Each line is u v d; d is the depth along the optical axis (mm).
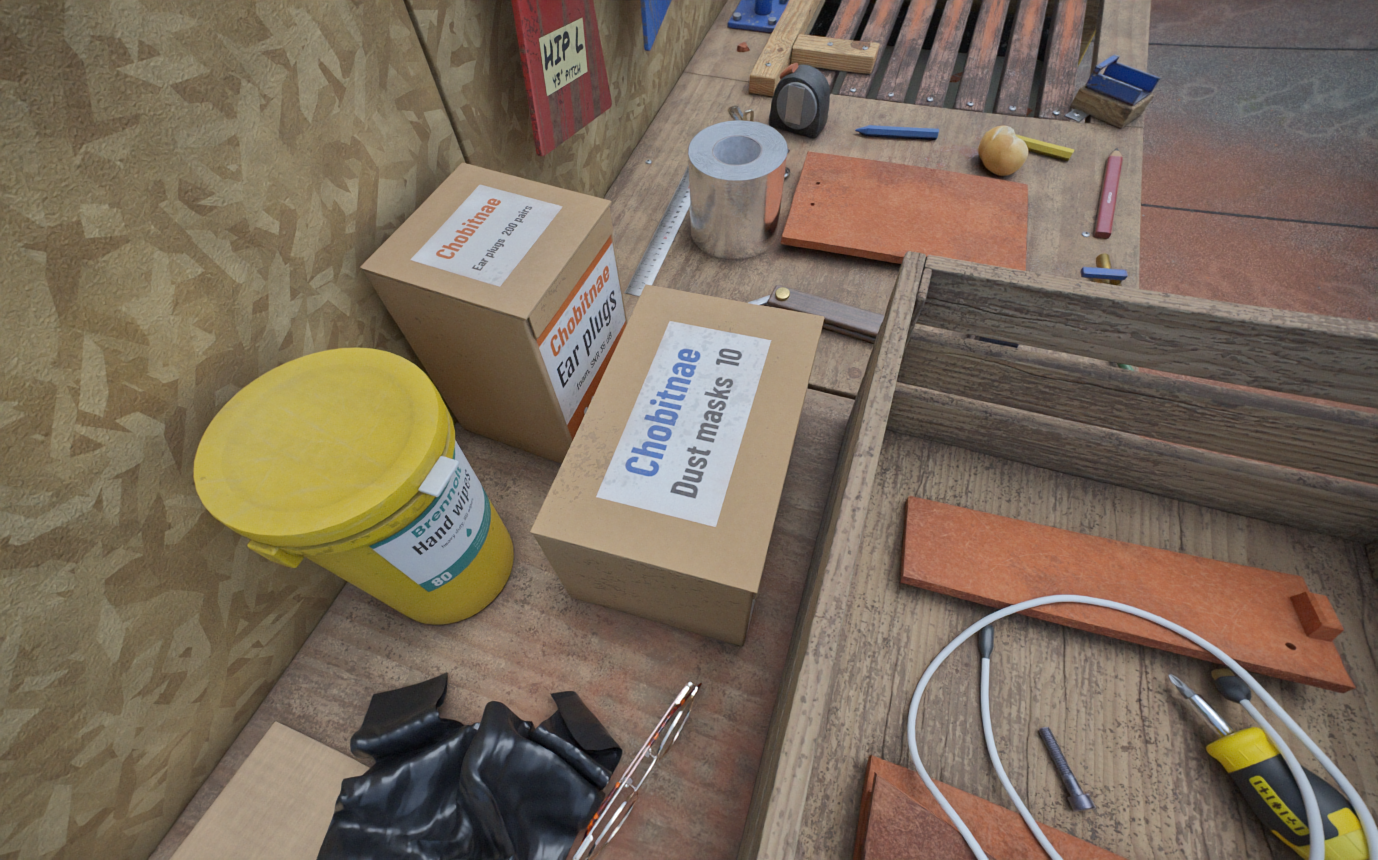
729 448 428
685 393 455
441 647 492
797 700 274
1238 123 2113
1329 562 493
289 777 445
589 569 430
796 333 482
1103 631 449
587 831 399
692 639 488
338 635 501
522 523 548
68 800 373
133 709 389
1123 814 410
